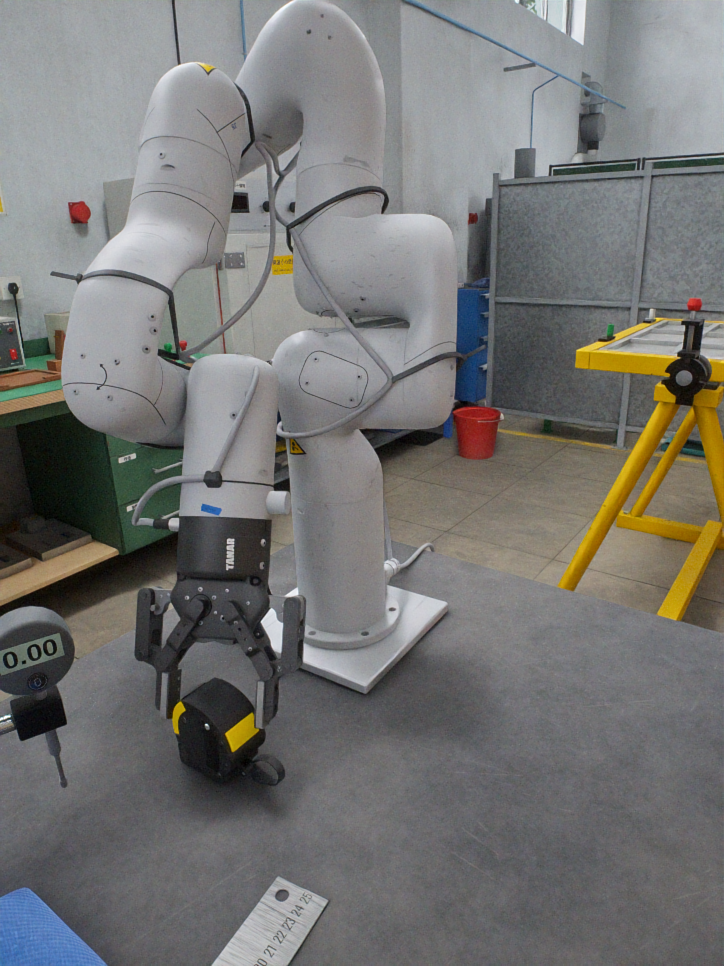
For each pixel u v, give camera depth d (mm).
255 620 516
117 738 567
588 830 465
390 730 569
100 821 483
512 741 552
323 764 534
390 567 759
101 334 470
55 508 2604
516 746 546
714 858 438
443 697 609
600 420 4032
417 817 481
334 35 558
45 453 2516
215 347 2591
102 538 2443
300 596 524
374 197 611
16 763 540
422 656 670
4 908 395
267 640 531
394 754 542
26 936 376
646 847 449
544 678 630
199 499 503
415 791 504
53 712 448
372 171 608
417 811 486
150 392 481
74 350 474
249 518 509
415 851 454
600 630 704
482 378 4578
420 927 401
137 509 535
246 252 2518
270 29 563
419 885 429
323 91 574
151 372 477
